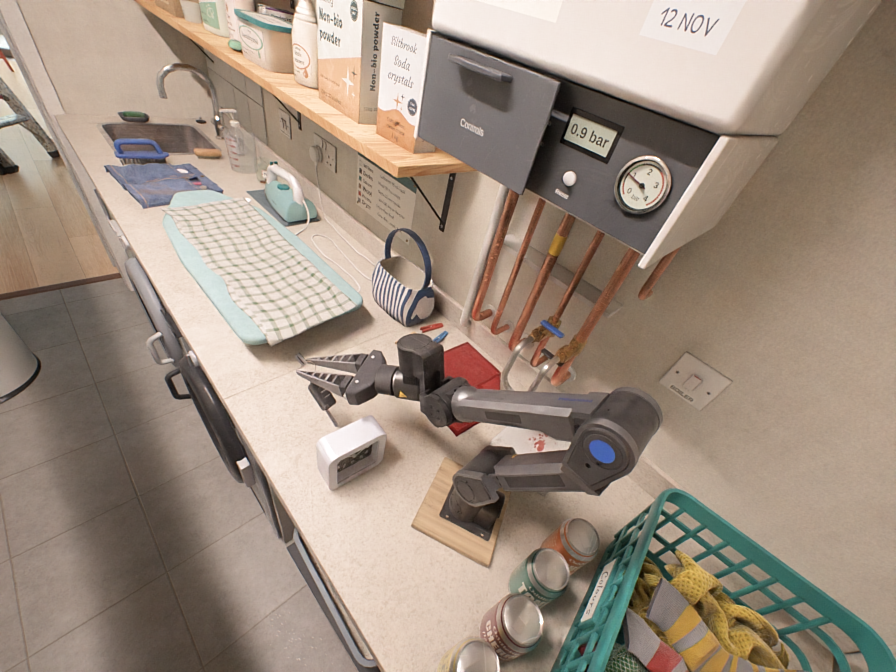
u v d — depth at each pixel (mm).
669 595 512
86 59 1493
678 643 496
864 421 525
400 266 1094
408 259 1162
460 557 633
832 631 641
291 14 1093
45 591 1134
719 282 590
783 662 546
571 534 585
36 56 1398
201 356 813
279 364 845
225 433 1012
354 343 947
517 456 535
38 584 1142
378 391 634
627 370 760
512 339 845
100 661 1055
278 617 1213
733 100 295
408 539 635
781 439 607
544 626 587
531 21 382
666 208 381
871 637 488
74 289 2020
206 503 1407
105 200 1156
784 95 344
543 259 780
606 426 348
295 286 926
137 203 1183
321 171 1350
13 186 2562
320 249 1227
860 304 486
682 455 740
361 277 1164
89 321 1890
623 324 731
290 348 887
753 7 270
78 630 1089
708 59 297
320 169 1350
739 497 689
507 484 523
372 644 523
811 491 602
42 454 1403
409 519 660
